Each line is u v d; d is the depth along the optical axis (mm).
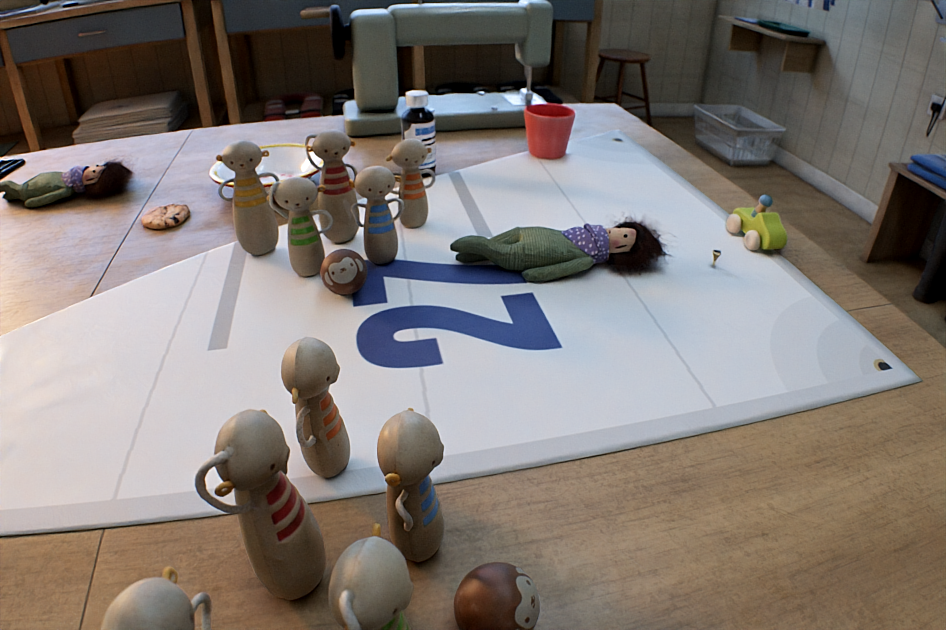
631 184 1110
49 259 844
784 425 587
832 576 439
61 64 2641
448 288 790
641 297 783
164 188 1071
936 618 397
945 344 1735
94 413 574
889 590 424
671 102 3699
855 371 659
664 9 3330
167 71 2886
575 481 528
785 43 2605
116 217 967
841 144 2612
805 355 684
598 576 448
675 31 3425
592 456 553
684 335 714
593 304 766
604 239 819
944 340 1754
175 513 480
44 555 431
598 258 824
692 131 3489
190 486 505
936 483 515
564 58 3381
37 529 450
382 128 1306
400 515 389
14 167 1196
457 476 529
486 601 369
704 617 416
